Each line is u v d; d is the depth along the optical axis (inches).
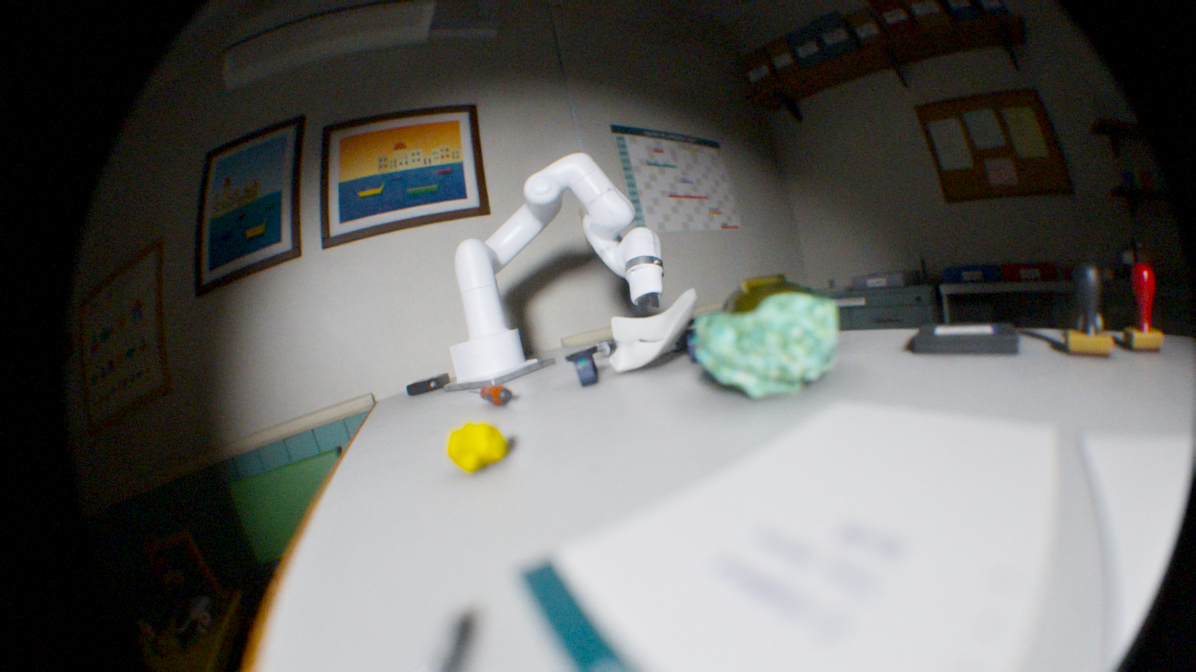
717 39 66.15
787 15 54.21
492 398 17.23
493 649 3.30
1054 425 3.68
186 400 19.48
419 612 3.93
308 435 30.39
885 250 63.93
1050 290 25.81
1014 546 2.27
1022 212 34.77
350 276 33.00
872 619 2.57
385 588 4.44
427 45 32.65
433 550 5.62
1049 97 16.55
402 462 11.23
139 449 12.52
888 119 50.89
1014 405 5.10
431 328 39.09
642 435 9.82
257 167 22.55
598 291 51.25
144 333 13.66
